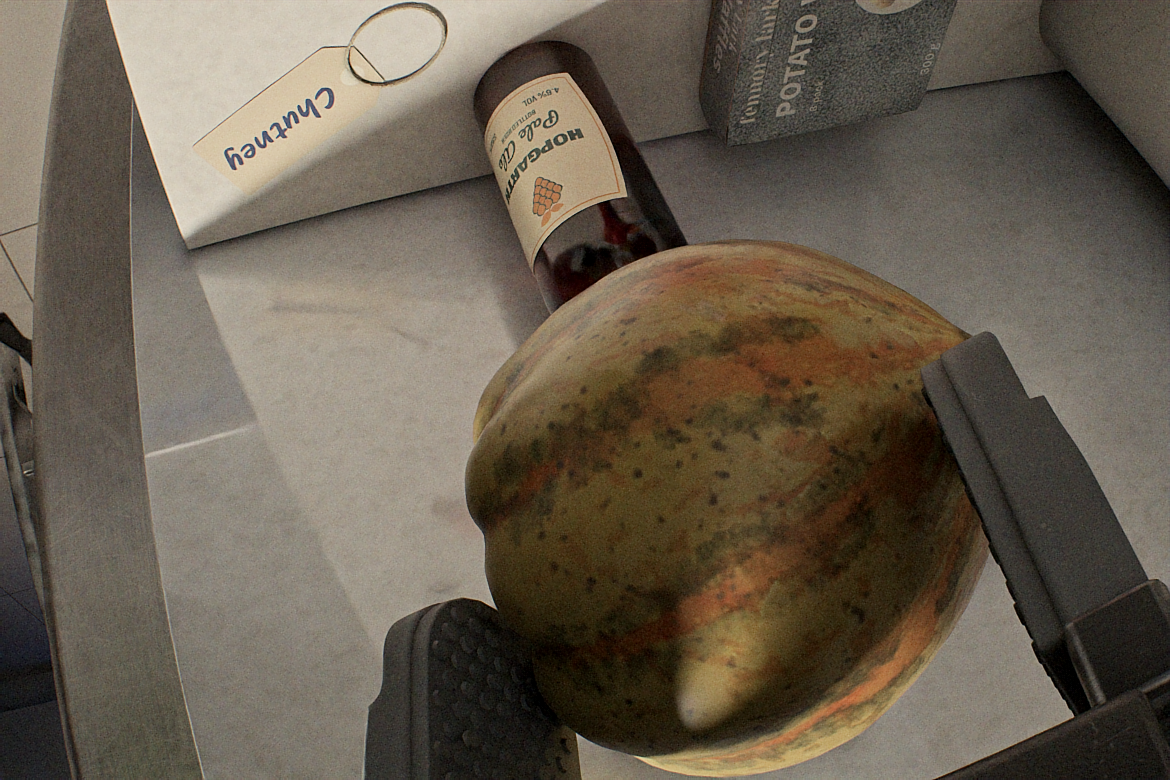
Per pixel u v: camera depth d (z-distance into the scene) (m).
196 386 0.376
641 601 0.129
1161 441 0.446
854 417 0.136
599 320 0.148
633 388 0.135
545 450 0.138
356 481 0.367
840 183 0.511
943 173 0.530
